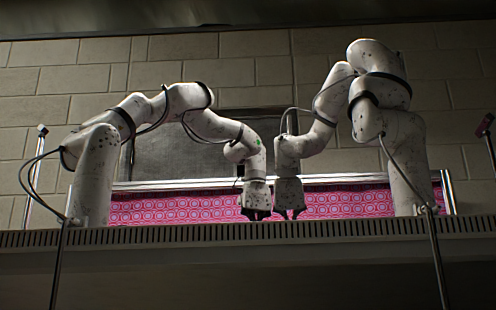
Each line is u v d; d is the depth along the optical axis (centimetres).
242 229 118.9
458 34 310.2
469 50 304.5
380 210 245.8
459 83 294.6
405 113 136.9
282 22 319.9
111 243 119.5
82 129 152.4
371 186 252.0
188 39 319.4
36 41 325.1
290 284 154.9
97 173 135.0
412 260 119.9
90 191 132.3
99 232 120.8
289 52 310.8
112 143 140.5
